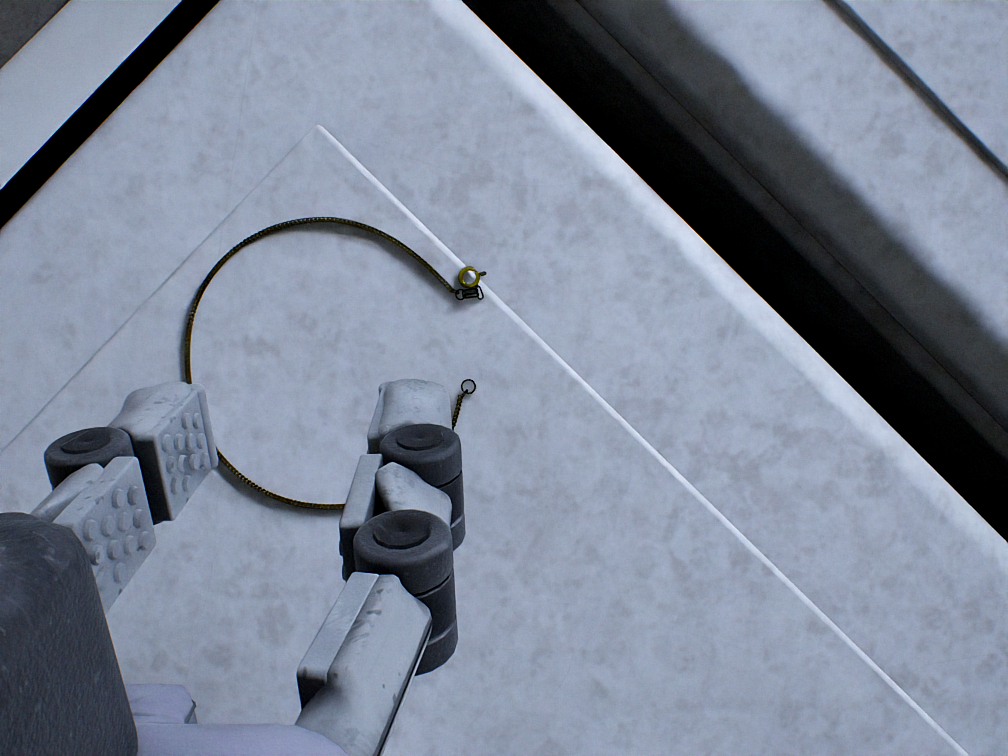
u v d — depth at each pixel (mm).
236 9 190
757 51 188
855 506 198
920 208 190
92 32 188
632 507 195
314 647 91
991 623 200
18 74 190
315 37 190
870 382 262
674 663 197
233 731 65
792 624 197
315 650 91
